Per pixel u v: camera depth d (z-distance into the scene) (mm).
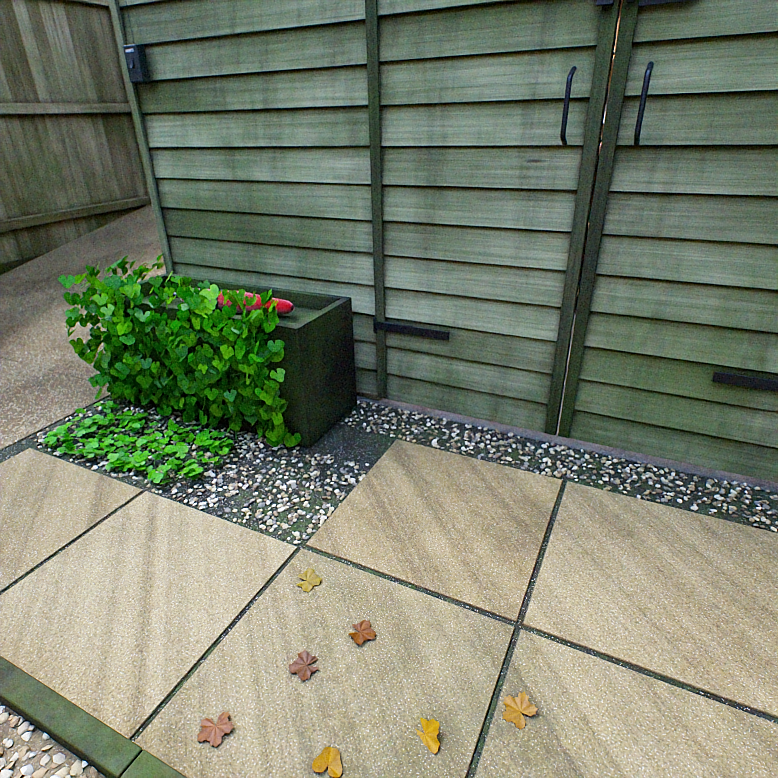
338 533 1533
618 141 1448
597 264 1606
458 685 1116
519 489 1689
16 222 3951
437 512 1602
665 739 1010
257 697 1105
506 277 1754
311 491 1712
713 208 1421
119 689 1129
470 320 1872
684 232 1468
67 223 4341
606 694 1090
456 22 1510
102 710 1090
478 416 2021
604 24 1346
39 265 3985
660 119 1391
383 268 1944
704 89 1320
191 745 1023
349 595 1333
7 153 3856
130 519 1612
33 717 929
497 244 1720
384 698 1095
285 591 1350
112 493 1727
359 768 979
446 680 1127
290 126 1880
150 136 2175
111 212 4667
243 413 1937
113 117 4525
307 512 1626
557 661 1158
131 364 2004
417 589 1352
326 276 2071
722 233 1430
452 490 1694
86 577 1410
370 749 1008
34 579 1409
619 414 1769
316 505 1654
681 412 1682
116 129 4569
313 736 1032
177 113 2080
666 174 1434
